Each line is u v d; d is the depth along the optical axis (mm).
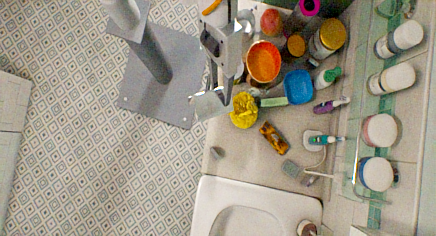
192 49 1834
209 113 678
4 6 1824
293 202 974
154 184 1781
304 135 976
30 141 1773
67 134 1784
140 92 1804
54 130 1783
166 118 1799
